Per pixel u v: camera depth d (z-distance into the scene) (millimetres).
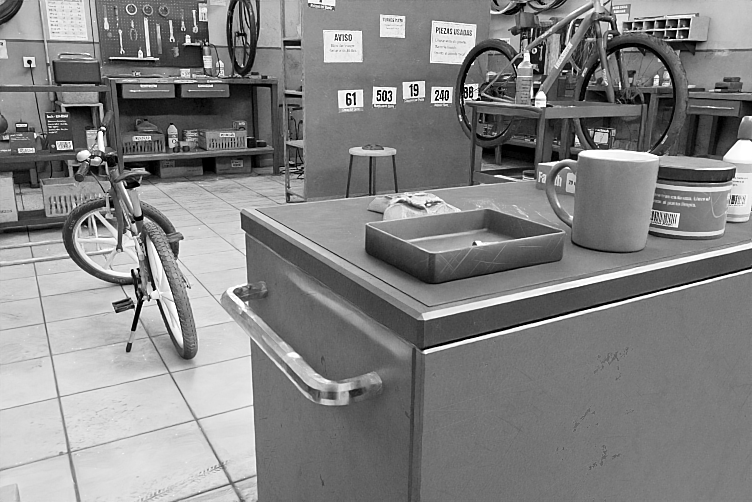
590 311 570
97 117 5724
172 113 6044
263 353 823
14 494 702
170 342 2372
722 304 680
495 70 7668
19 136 3747
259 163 6525
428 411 498
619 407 630
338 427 640
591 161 625
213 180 5755
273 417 822
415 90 4757
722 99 5124
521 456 571
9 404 1924
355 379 540
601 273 575
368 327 553
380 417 556
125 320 2570
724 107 4652
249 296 766
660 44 3142
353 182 4686
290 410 761
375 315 531
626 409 637
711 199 677
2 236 3794
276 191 5291
